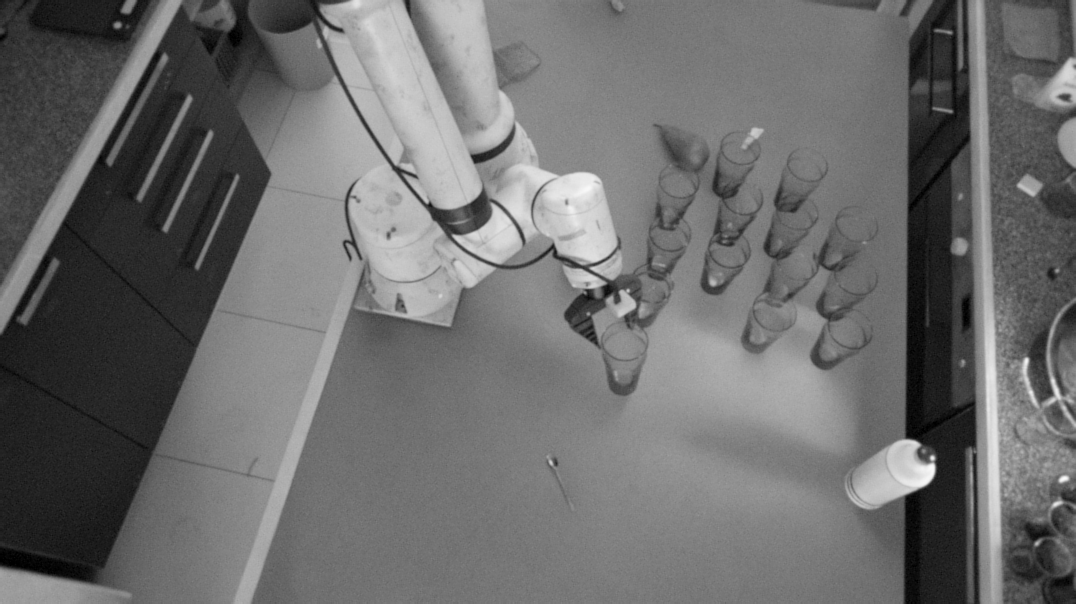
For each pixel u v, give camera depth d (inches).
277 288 96.18
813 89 74.23
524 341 63.09
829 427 60.50
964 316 63.29
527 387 61.48
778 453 59.59
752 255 66.68
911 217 79.25
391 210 54.25
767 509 57.83
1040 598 49.05
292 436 59.69
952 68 76.22
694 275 65.80
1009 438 53.32
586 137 71.52
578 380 61.78
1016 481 52.10
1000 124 64.35
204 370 91.63
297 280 96.67
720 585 55.57
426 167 46.54
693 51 75.94
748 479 58.73
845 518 57.64
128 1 67.20
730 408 61.01
